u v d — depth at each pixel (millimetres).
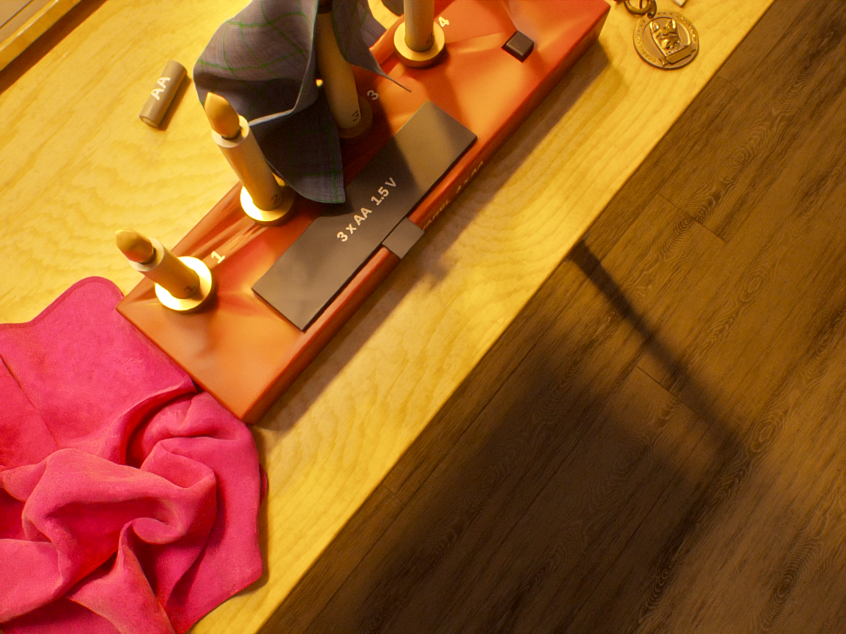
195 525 349
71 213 428
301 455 390
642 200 1364
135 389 397
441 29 414
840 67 1447
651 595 1172
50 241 423
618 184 436
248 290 378
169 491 339
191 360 368
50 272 418
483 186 435
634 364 1277
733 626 1160
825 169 1384
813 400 1262
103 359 401
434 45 411
